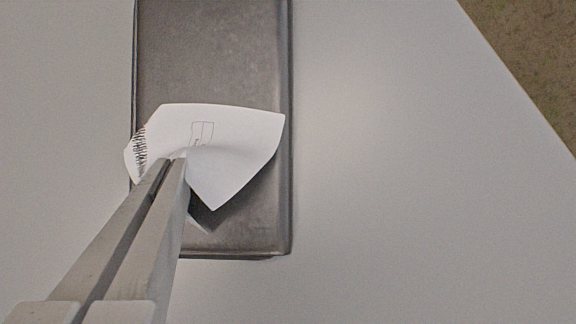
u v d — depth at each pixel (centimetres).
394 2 31.0
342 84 30.9
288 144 28.5
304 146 30.8
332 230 30.4
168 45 29.0
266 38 28.7
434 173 30.1
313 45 31.1
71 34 32.3
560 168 29.7
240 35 28.8
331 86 30.9
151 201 18.4
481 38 30.4
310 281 30.3
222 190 21.9
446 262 29.8
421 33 30.7
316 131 30.8
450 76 30.4
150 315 11.6
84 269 13.6
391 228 30.1
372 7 31.0
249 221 28.1
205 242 28.2
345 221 30.3
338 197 30.5
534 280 29.4
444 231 29.9
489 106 30.2
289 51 28.9
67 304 11.7
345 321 30.0
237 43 28.7
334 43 31.1
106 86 31.9
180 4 29.1
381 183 30.3
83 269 13.6
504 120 30.0
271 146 27.1
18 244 31.7
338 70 30.9
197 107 28.6
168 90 28.9
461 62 30.4
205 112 28.5
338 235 30.3
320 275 30.2
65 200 31.6
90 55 32.1
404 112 30.5
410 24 30.8
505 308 29.4
